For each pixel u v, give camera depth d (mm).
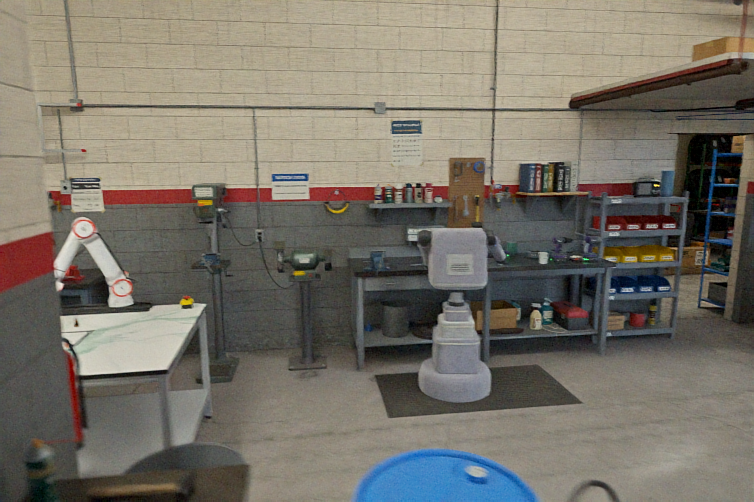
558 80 4846
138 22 4260
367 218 4814
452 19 4613
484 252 3698
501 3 4649
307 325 4449
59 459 1646
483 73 4735
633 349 4844
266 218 4682
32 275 1517
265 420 3544
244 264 4725
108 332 2894
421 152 4776
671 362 4523
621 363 4508
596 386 4048
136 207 4507
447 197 4888
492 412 3636
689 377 4205
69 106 4196
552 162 4856
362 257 4834
